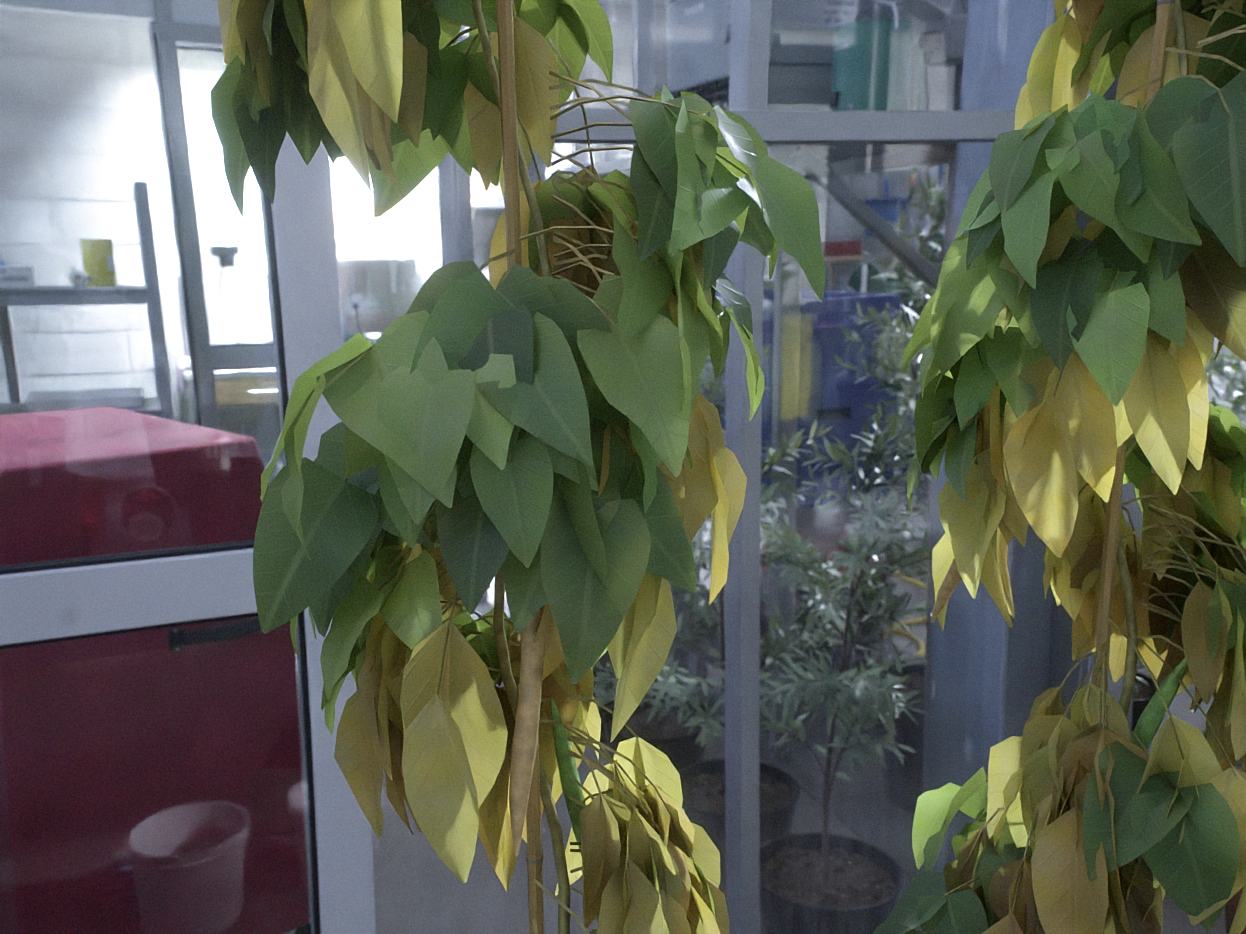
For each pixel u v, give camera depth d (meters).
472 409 0.411
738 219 0.482
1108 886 0.610
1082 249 0.562
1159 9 0.588
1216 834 0.586
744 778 1.853
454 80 0.536
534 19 0.548
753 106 1.648
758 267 1.696
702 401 0.487
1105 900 0.593
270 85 0.485
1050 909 0.611
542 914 0.547
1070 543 0.693
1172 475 0.561
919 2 2.157
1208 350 0.554
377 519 0.450
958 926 0.650
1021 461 0.579
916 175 7.220
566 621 0.420
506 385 0.413
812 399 3.269
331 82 0.415
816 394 3.274
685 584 0.459
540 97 0.542
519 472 0.414
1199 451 0.567
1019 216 0.541
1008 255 0.537
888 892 2.287
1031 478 0.579
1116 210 0.536
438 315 0.417
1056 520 0.577
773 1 2.133
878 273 6.921
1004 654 1.968
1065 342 0.545
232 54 0.524
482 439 0.408
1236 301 0.549
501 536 0.415
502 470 0.413
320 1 0.410
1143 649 0.702
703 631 2.828
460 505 0.423
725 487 0.504
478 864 2.820
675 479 0.463
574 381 0.405
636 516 0.438
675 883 0.540
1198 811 0.591
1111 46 0.659
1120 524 0.688
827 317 3.647
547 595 0.417
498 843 0.597
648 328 0.434
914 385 2.694
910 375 2.763
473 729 0.464
